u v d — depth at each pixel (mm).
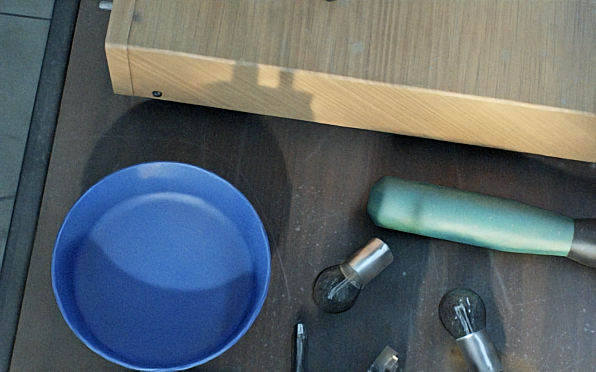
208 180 590
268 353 589
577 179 630
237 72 569
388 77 562
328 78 562
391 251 610
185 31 563
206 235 605
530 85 566
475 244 602
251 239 595
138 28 562
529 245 598
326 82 566
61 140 617
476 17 575
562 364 597
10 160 1451
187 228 606
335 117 604
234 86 584
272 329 593
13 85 1483
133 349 584
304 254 607
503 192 625
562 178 629
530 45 572
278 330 593
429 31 571
